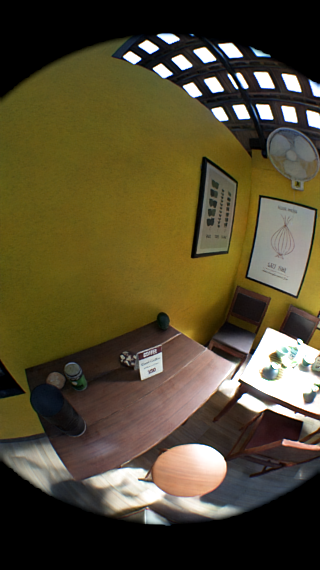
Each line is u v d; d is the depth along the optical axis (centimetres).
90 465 16.8
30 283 42.3
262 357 84.9
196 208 92.8
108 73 18.9
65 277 52.5
